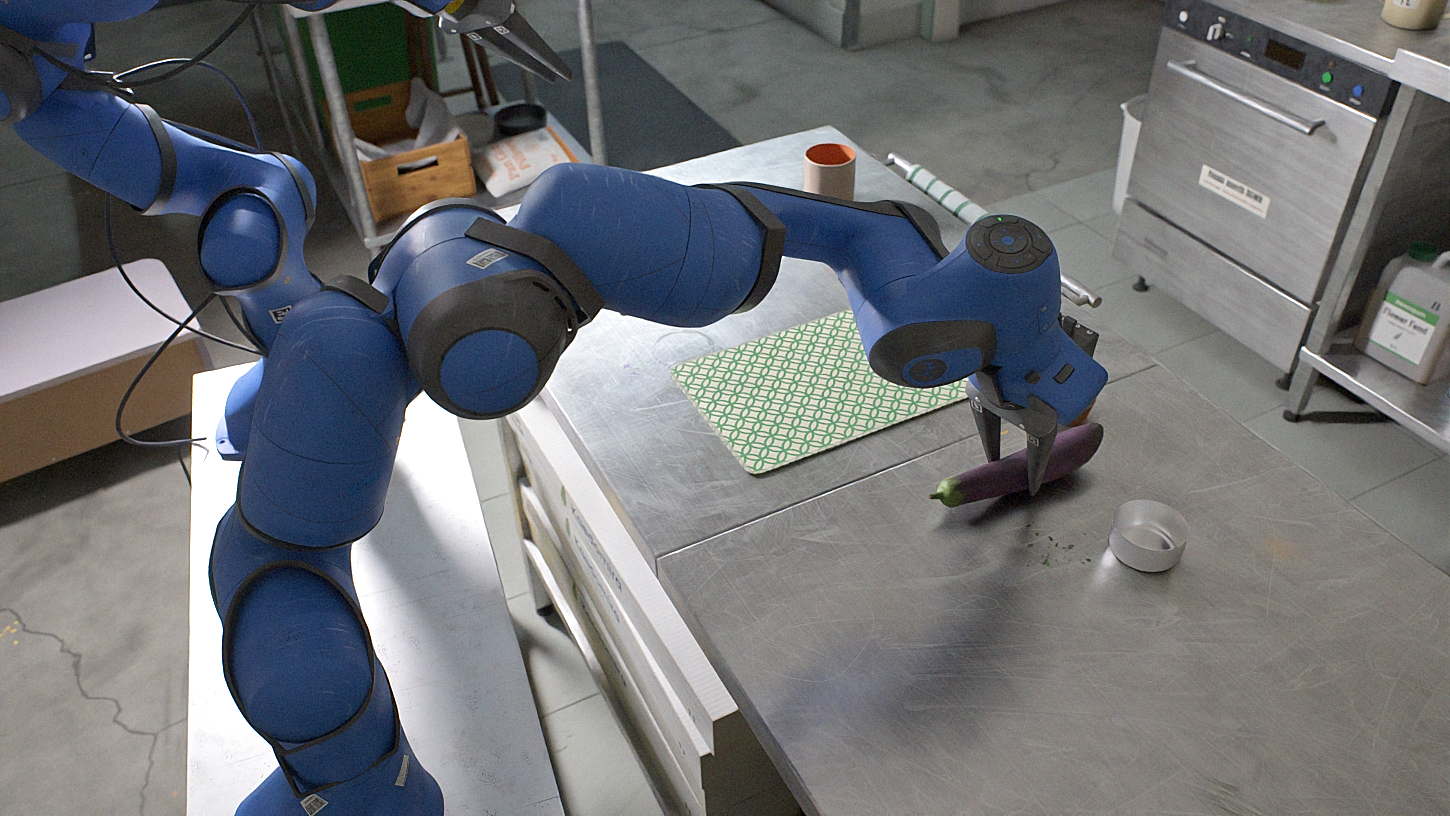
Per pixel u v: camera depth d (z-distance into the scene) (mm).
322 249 3419
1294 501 1244
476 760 1240
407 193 3011
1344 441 2638
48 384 2418
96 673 2204
